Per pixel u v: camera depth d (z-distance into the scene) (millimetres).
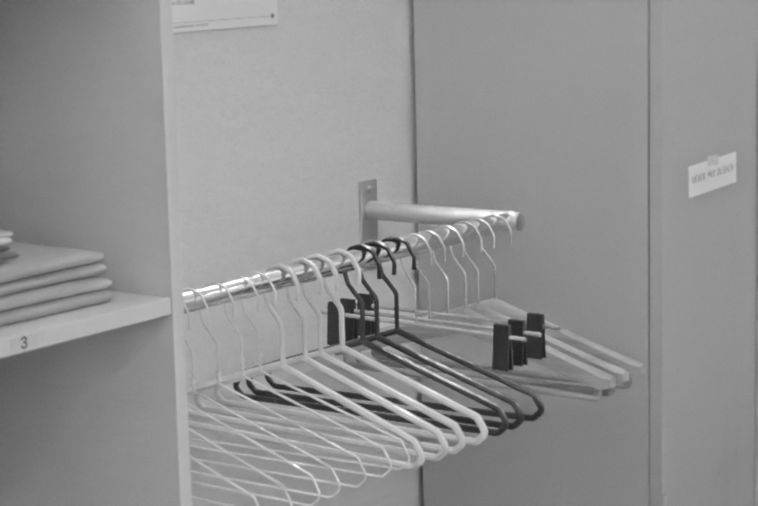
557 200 2739
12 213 1912
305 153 2672
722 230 2806
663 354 2685
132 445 1863
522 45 2736
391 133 2834
